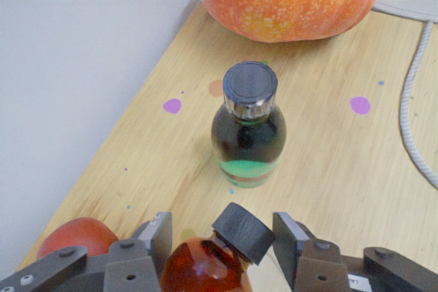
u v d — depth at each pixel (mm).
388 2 309
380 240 217
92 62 253
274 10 204
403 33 295
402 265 75
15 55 188
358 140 252
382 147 247
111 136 285
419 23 297
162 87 303
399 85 270
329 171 244
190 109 287
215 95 291
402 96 260
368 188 234
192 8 380
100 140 309
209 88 295
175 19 352
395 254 82
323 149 253
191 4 374
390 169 238
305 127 264
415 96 263
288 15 206
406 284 67
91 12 231
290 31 224
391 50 288
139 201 253
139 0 278
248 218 119
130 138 282
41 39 201
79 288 79
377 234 219
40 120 227
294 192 240
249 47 312
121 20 266
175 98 295
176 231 238
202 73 305
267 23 214
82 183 267
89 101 269
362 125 258
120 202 255
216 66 306
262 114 133
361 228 222
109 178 266
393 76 275
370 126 256
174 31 361
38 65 206
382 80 274
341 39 301
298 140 259
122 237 242
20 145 219
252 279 212
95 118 287
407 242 214
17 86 198
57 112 239
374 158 244
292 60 297
